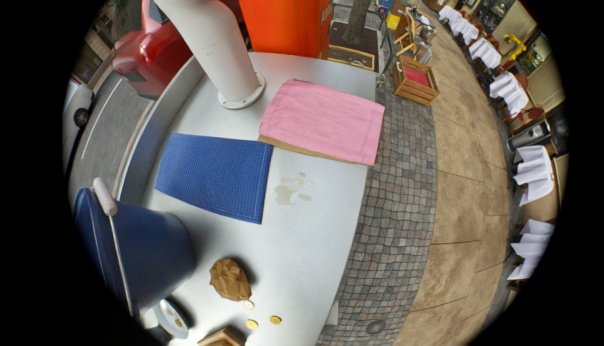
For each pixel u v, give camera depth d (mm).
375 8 2544
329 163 259
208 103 308
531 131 839
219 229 205
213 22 138
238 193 229
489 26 3553
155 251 98
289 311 151
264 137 267
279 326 134
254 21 393
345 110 285
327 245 205
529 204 730
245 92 285
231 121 288
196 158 250
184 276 131
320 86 302
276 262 190
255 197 227
